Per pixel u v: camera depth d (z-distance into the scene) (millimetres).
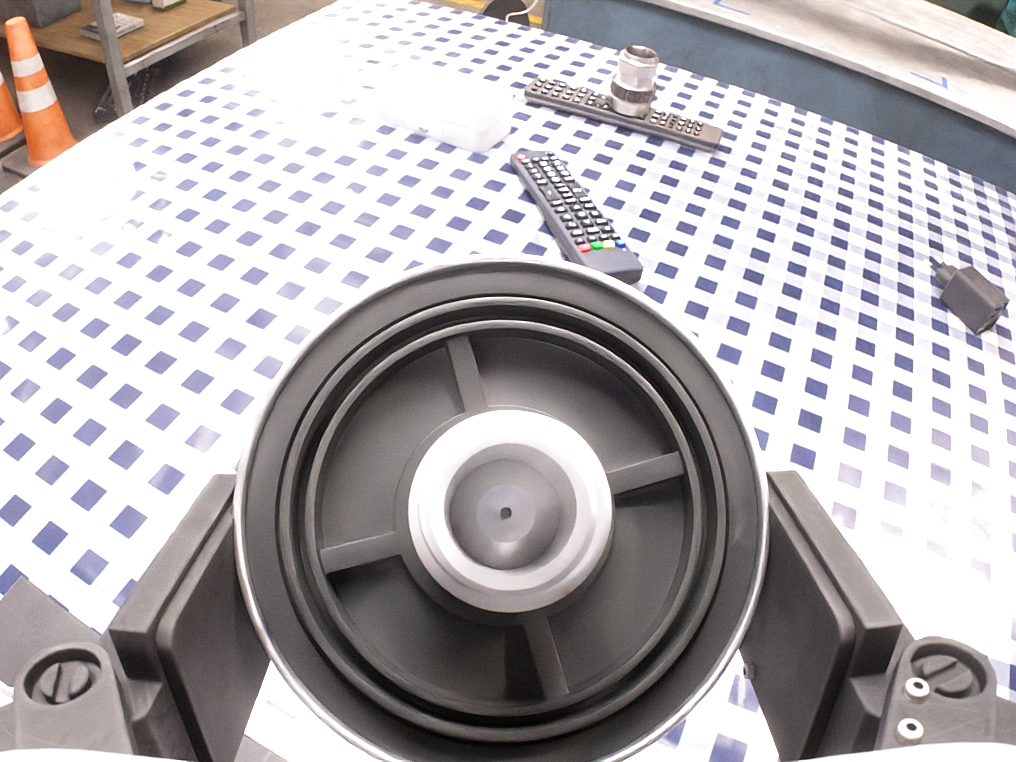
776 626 96
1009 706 68
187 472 411
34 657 70
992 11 2687
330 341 106
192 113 704
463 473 95
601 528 83
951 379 530
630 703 96
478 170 663
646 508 103
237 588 97
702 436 101
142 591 80
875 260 632
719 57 966
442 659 97
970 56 997
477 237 592
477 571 81
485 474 100
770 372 515
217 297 516
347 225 588
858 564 84
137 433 426
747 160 733
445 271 109
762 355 526
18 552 359
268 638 94
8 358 455
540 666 95
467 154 682
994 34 1146
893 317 576
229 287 524
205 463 417
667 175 691
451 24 919
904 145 914
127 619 75
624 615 99
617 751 93
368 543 98
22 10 2117
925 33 1038
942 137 878
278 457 101
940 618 384
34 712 63
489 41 886
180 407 443
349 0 962
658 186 675
